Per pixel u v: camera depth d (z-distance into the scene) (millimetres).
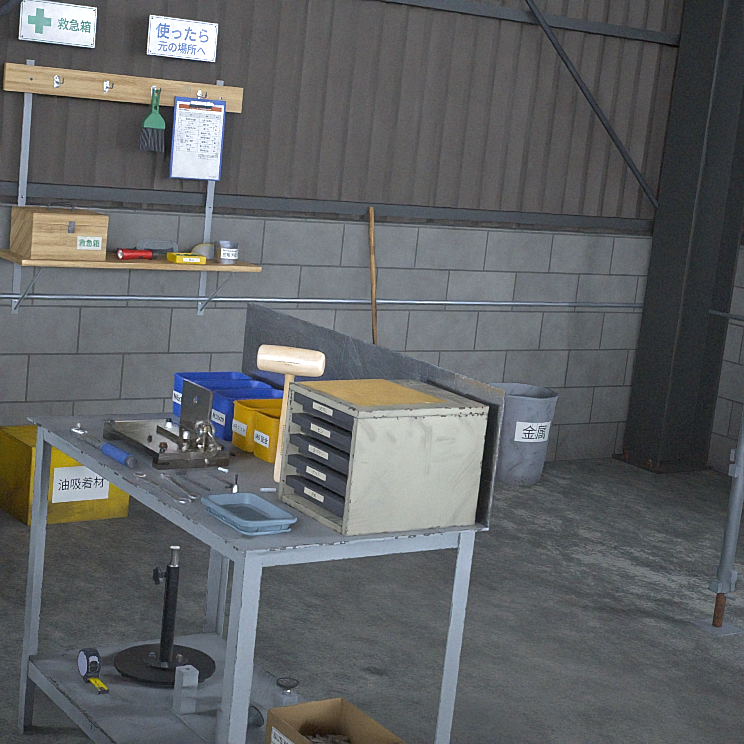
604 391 7891
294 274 6673
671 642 5235
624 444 8000
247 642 3028
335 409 3150
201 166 6249
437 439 3201
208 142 6246
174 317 6383
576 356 7727
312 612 5146
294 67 6558
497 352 7425
